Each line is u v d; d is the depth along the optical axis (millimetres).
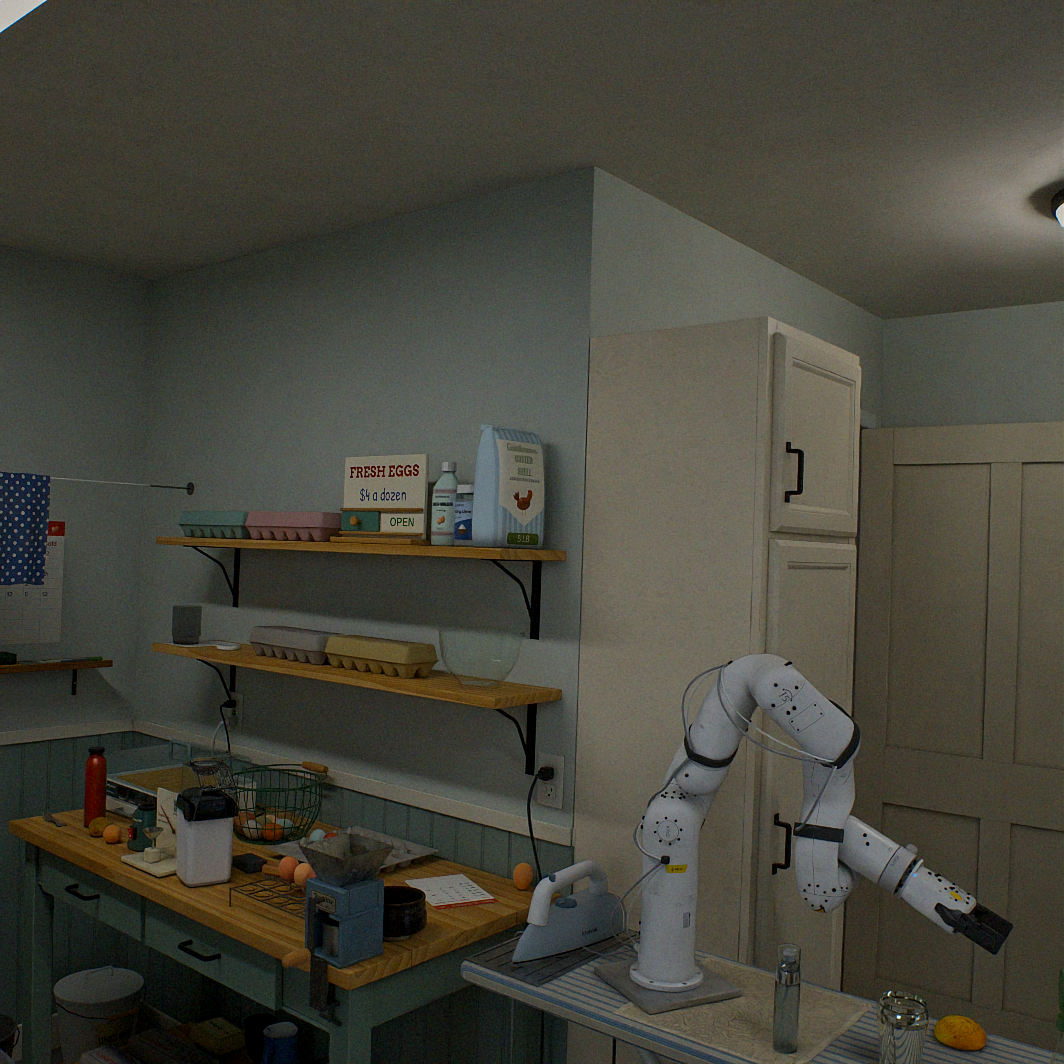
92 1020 2935
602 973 1774
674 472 2092
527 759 2283
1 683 3006
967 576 3213
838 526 2194
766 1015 1648
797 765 2071
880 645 3357
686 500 2072
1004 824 3102
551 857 2246
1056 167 2130
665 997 1678
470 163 2260
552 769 2236
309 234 2823
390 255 2649
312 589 2791
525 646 2316
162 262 3151
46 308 3097
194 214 2671
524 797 2300
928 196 2345
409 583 2556
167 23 1663
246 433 3009
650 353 2139
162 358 3316
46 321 3098
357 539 2452
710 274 2642
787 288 2989
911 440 3322
